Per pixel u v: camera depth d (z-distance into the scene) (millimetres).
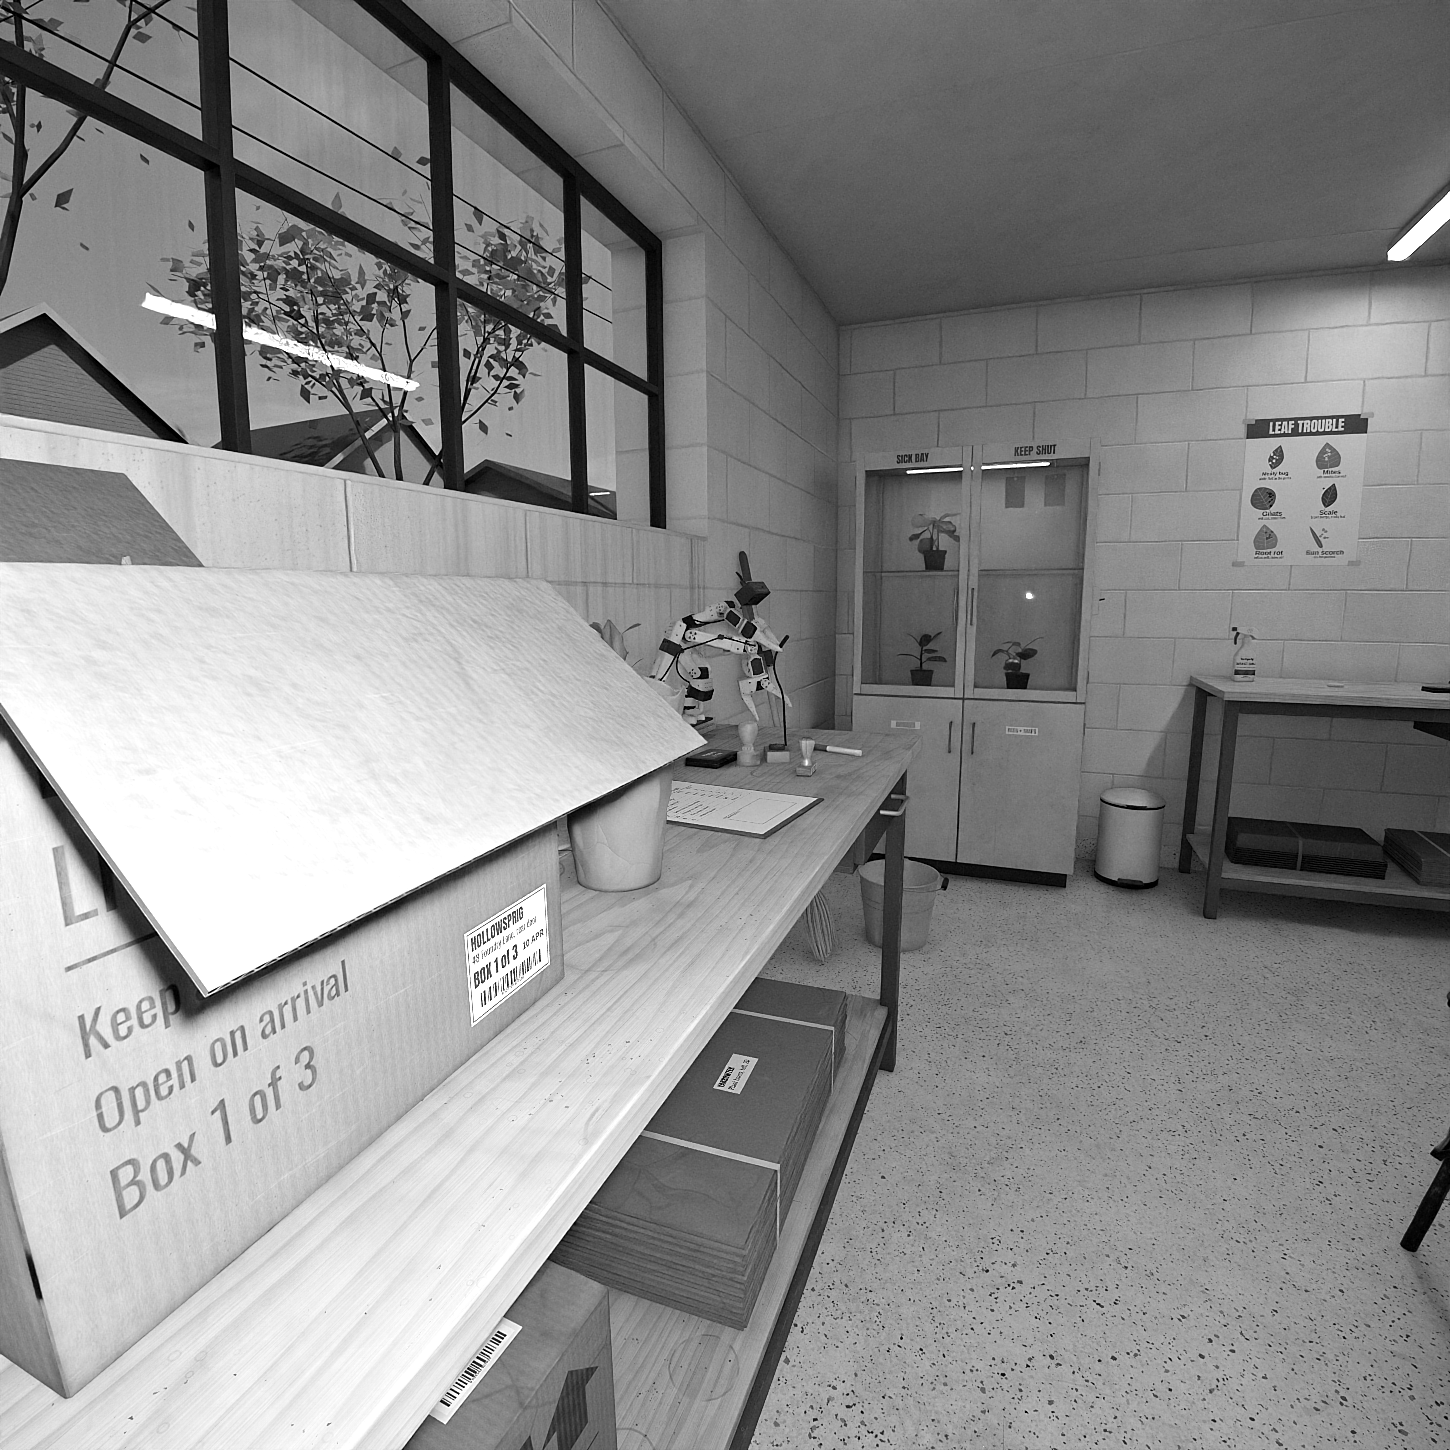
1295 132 1909
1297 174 2109
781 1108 1258
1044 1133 1638
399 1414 294
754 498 2517
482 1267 353
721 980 634
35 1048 271
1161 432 3042
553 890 615
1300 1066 1838
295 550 949
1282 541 2935
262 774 267
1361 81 1689
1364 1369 1071
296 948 231
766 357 2556
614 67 1566
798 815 1112
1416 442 2719
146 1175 311
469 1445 572
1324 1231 1335
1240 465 2953
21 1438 264
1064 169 2138
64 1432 268
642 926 742
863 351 3440
